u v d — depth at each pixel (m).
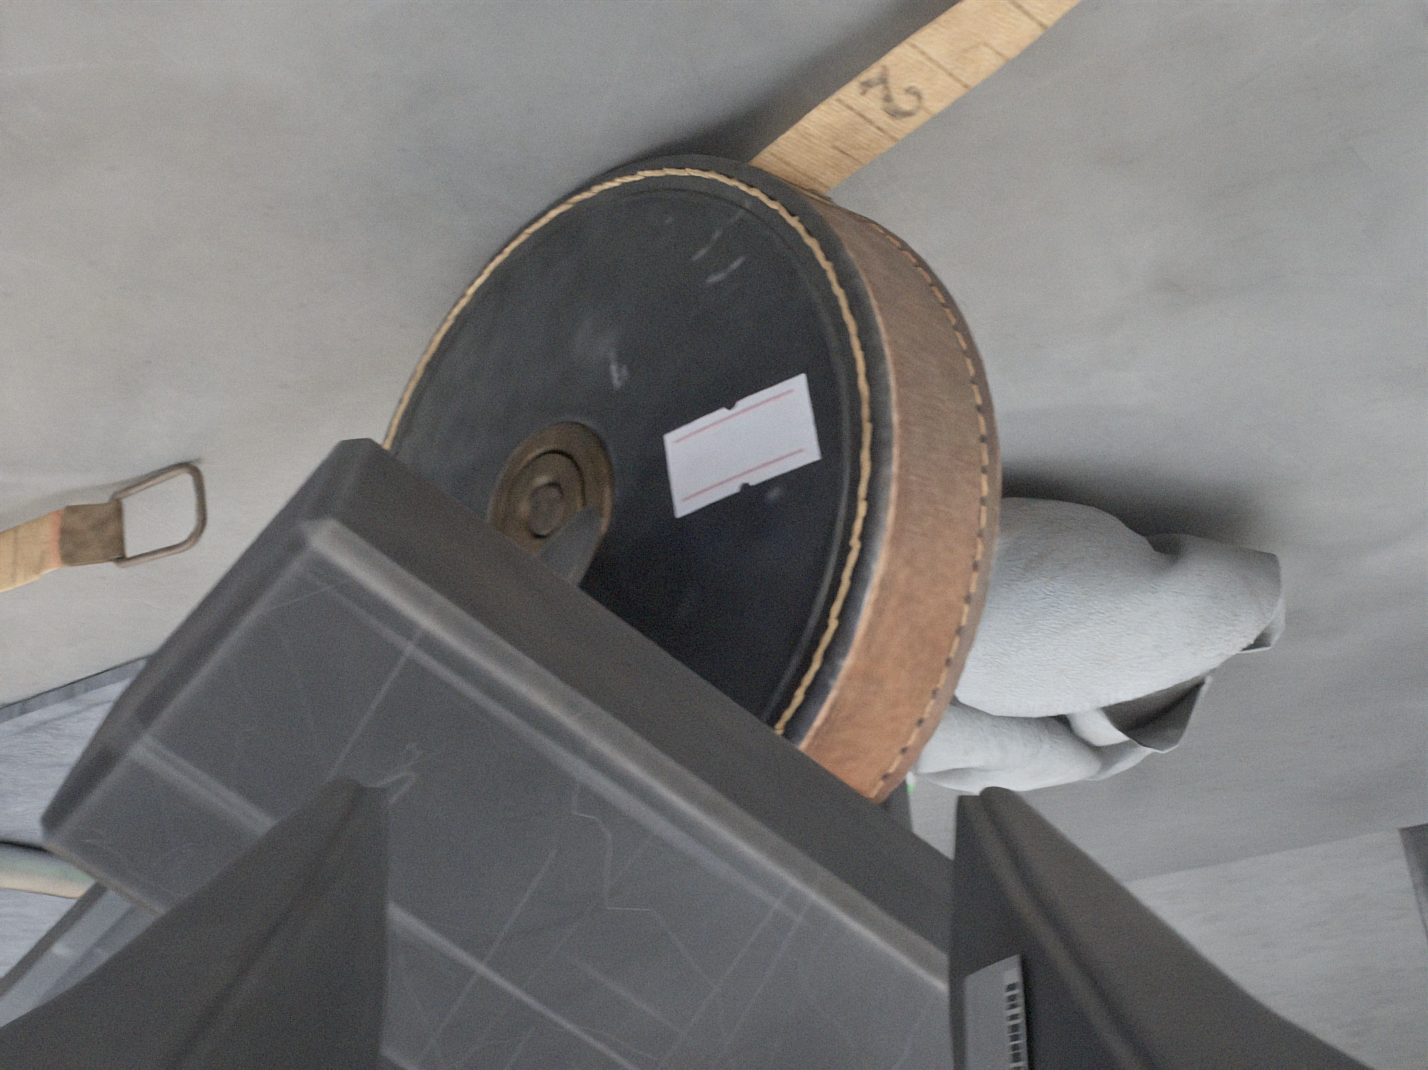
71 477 0.364
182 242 0.296
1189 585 0.396
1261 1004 0.072
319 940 0.082
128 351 0.324
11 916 0.640
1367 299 0.349
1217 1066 0.067
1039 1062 0.079
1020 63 0.275
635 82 0.270
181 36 0.252
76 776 0.128
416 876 0.130
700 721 0.143
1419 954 0.863
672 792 0.130
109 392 0.336
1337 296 0.347
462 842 0.130
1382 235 0.329
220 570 0.409
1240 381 0.374
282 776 0.128
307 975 0.080
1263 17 0.271
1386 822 0.725
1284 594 0.487
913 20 0.264
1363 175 0.311
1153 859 0.744
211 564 0.406
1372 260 0.336
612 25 0.259
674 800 0.130
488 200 0.293
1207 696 0.559
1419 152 0.306
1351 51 0.280
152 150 0.274
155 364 0.328
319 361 0.333
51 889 0.566
